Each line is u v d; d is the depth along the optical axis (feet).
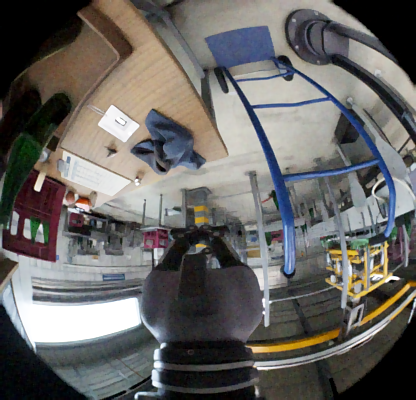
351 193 3.249
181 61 1.722
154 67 0.408
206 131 0.912
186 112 0.736
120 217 12.576
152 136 0.845
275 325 13.585
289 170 6.217
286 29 0.718
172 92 0.582
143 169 1.271
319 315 11.398
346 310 3.861
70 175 1.036
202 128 0.881
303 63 1.444
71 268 6.941
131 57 0.308
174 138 0.779
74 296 5.878
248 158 5.294
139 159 1.114
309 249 27.712
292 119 3.253
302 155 4.982
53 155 0.665
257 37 1.121
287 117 3.212
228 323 0.165
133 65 0.358
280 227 5.326
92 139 0.736
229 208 11.765
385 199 1.397
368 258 2.753
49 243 0.788
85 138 0.696
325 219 5.902
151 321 0.184
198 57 1.675
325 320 9.287
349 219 3.540
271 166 0.873
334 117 2.710
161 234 7.563
